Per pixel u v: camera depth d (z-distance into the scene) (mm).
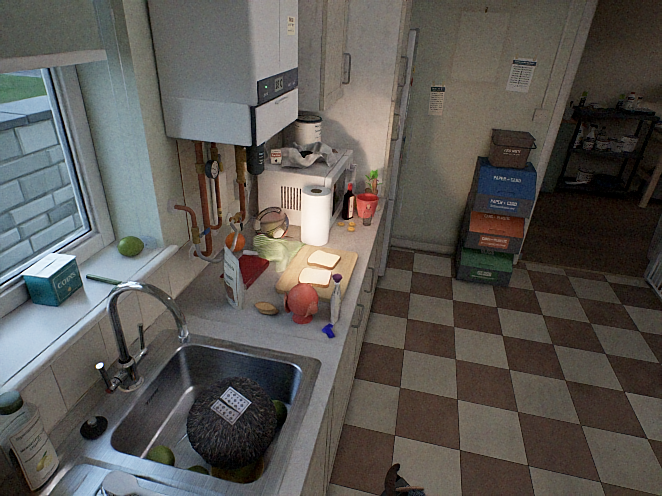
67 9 911
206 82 1117
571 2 2591
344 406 1842
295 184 1795
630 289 3241
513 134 2883
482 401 2219
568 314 2923
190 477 873
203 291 1446
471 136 3106
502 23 2735
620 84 4696
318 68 1653
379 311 2850
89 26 977
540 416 2153
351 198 1950
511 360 2499
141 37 1064
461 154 3183
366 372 2360
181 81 1131
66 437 941
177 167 1313
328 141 2194
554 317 2885
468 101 2999
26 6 820
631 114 4527
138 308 1211
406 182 3382
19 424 805
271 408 1060
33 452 795
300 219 1869
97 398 1037
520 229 2980
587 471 1899
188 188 1381
